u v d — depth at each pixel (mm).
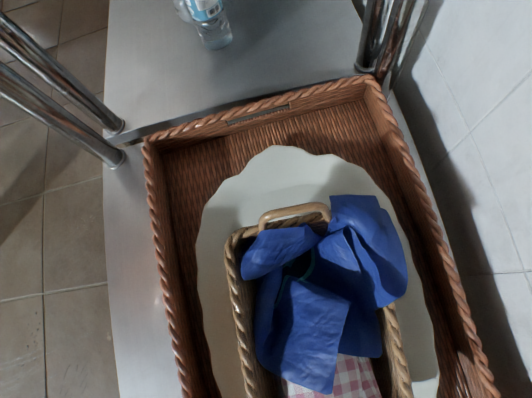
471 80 355
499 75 305
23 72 969
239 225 493
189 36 636
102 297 706
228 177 522
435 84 443
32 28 1032
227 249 382
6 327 715
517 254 340
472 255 446
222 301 460
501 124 321
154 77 616
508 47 282
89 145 478
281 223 386
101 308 699
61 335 691
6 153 876
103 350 670
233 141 540
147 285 496
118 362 466
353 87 493
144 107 597
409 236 458
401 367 321
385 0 395
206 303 448
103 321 689
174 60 621
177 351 393
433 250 416
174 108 585
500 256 374
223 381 414
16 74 329
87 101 483
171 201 524
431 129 494
